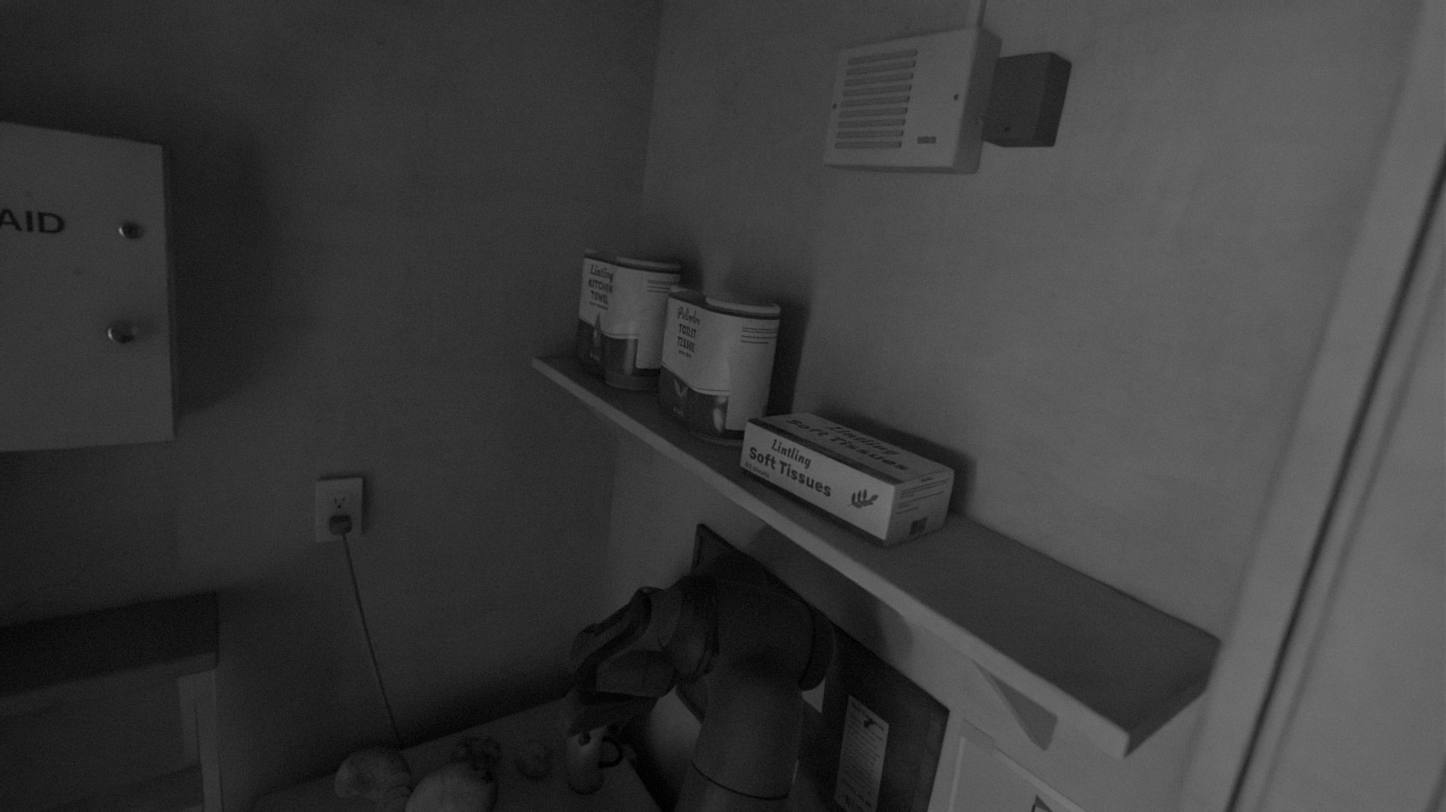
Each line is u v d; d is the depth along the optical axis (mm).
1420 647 258
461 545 1374
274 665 1216
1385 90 520
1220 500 611
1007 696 641
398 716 1381
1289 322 569
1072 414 716
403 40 1104
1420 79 253
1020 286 760
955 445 831
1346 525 271
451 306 1250
